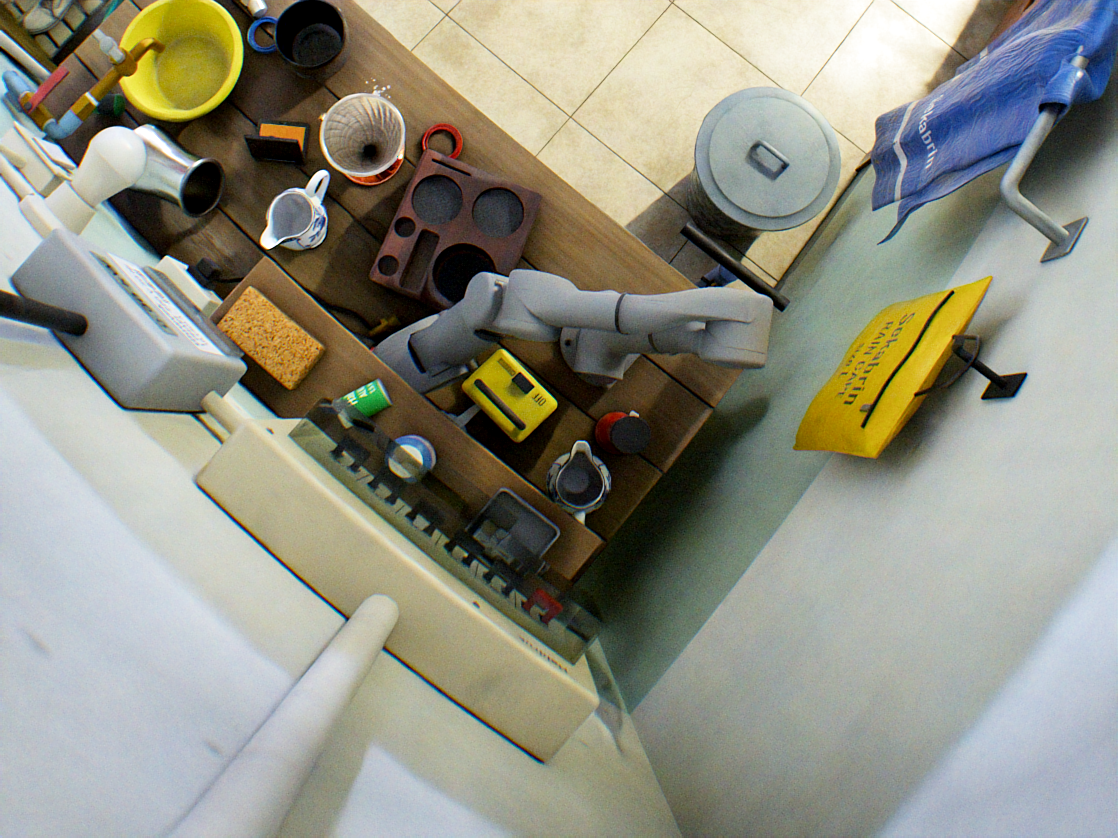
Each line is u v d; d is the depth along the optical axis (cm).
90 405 51.6
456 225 130.6
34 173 91.3
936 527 63.0
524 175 143.3
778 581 80.7
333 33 145.2
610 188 229.8
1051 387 64.0
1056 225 82.0
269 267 104.8
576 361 123.4
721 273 173.6
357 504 59.3
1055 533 49.0
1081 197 86.5
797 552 82.7
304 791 28.8
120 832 18.2
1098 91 89.8
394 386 102.3
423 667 53.0
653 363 136.9
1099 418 54.7
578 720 53.1
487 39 239.0
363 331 130.5
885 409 76.7
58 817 16.7
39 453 38.9
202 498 53.9
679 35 247.8
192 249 130.3
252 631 40.7
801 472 101.0
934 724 43.2
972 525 58.6
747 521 103.7
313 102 142.0
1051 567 46.6
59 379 50.6
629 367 134.9
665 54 245.2
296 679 39.0
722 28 250.4
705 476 140.0
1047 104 87.0
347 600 53.9
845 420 81.6
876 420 76.5
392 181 139.6
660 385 134.5
